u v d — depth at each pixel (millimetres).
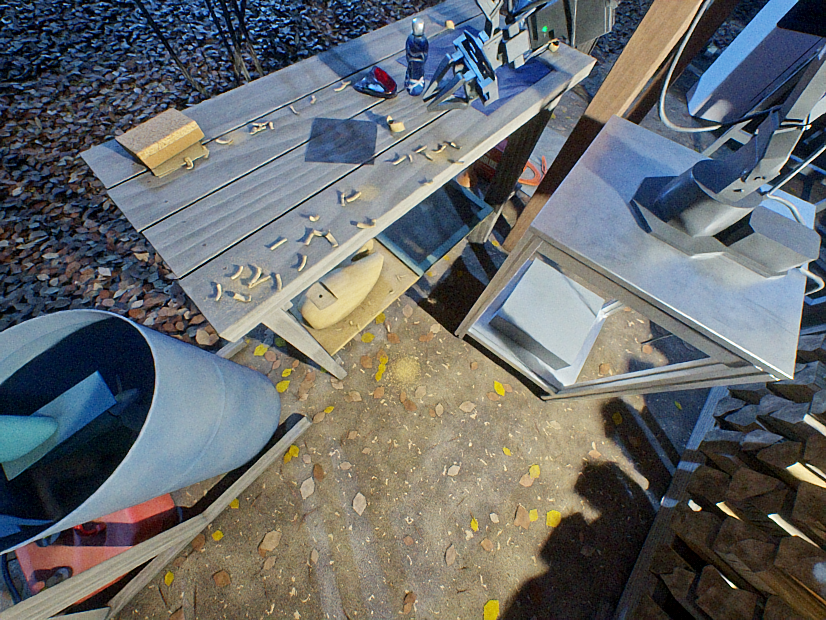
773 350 441
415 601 843
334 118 536
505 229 1474
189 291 369
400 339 1187
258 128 508
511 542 917
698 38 1260
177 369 555
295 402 1058
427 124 551
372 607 832
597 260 495
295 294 408
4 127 1747
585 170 594
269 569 855
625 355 1215
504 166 990
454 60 470
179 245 397
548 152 1744
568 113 1946
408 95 581
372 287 944
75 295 1363
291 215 431
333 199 450
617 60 684
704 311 464
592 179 583
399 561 880
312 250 407
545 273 1069
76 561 710
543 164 1694
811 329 967
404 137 526
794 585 617
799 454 727
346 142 509
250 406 816
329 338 879
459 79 446
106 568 569
